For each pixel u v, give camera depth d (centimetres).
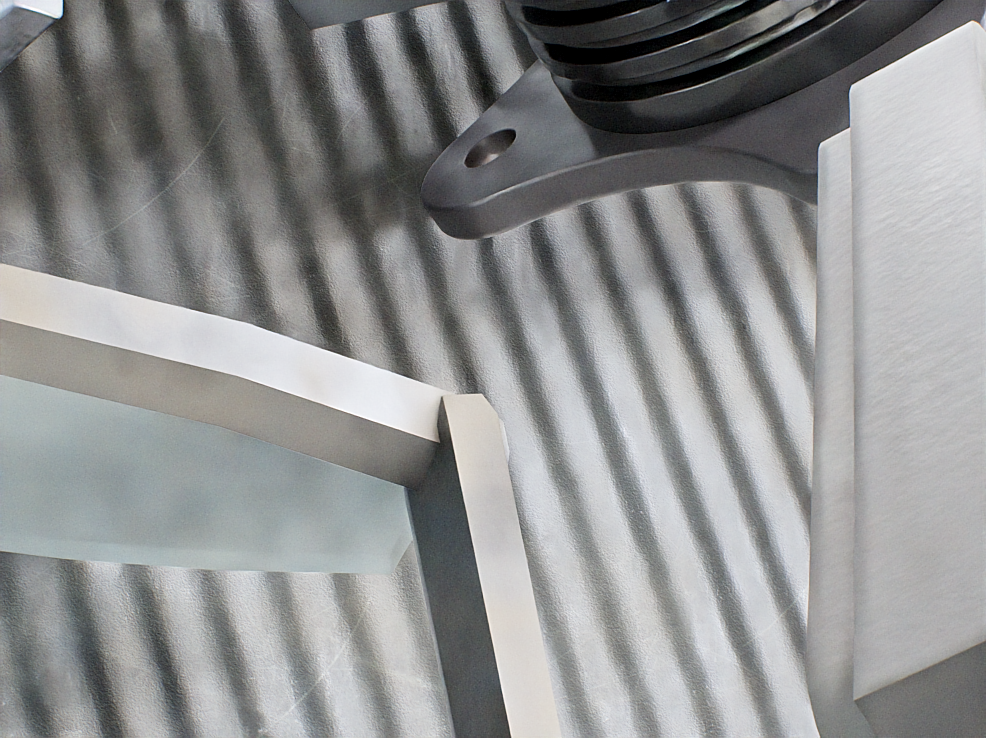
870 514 5.7
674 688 21.5
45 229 21.8
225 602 20.6
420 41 24.0
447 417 17.7
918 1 19.8
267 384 17.3
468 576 17.3
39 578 20.2
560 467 22.2
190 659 20.3
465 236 22.2
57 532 19.8
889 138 7.6
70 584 20.3
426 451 17.8
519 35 24.4
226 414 17.4
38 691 19.8
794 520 22.7
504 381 22.5
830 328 7.0
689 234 23.9
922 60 8.0
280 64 23.4
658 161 20.7
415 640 21.0
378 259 22.7
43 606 20.1
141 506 19.3
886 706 5.0
